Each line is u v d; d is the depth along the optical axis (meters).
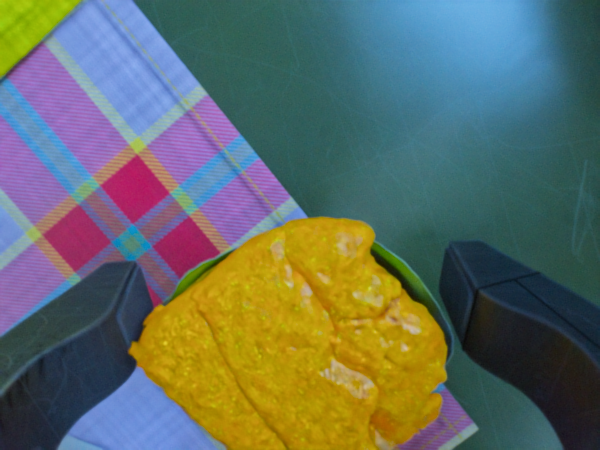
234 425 0.108
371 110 0.144
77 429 0.155
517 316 0.096
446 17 0.140
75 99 0.141
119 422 0.154
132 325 0.111
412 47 0.141
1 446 0.082
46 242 0.147
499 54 0.142
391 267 0.116
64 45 0.139
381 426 0.108
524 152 0.145
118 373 0.108
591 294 0.151
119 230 0.146
